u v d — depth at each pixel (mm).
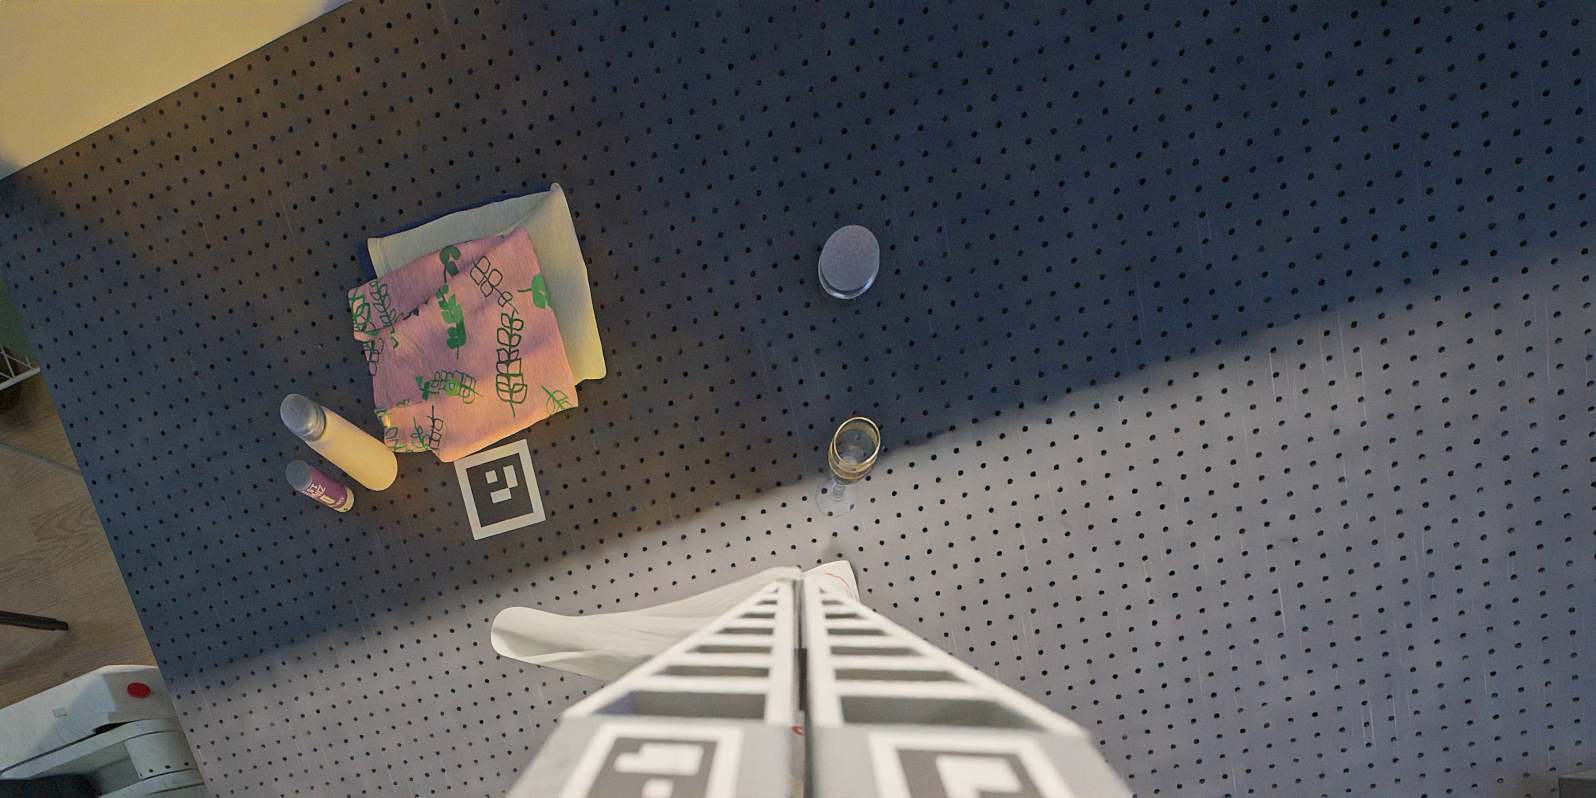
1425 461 482
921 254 496
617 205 515
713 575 561
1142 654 531
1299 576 506
